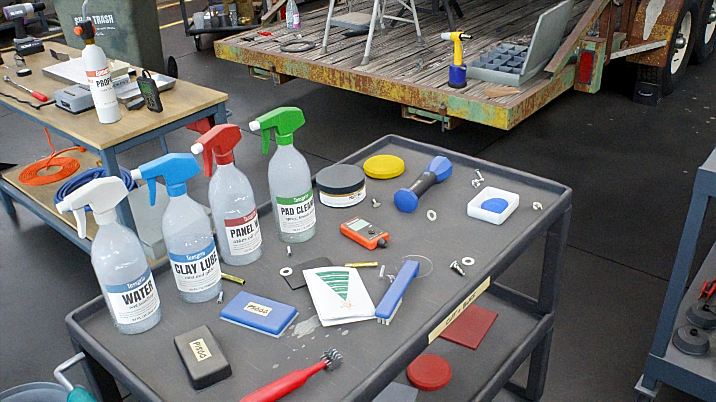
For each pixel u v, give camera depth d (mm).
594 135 3558
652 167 3181
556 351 2086
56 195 2771
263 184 3267
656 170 3150
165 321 1078
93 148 1952
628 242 2612
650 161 3240
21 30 2833
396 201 1348
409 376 1394
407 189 1329
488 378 1396
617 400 1884
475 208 1300
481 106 2775
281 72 3627
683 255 1501
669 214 2782
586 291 2350
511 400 1743
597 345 2097
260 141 3755
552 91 2995
